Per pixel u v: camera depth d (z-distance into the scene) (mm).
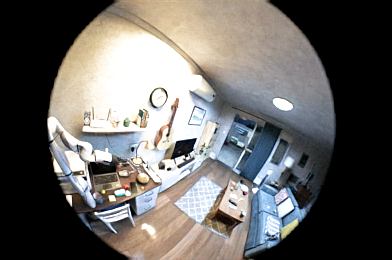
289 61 362
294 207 560
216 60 1022
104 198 417
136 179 835
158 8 318
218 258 359
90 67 373
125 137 968
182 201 1421
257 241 411
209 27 493
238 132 6090
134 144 1093
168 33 688
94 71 425
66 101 272
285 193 1061
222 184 2252
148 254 296
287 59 362
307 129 1097
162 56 910
